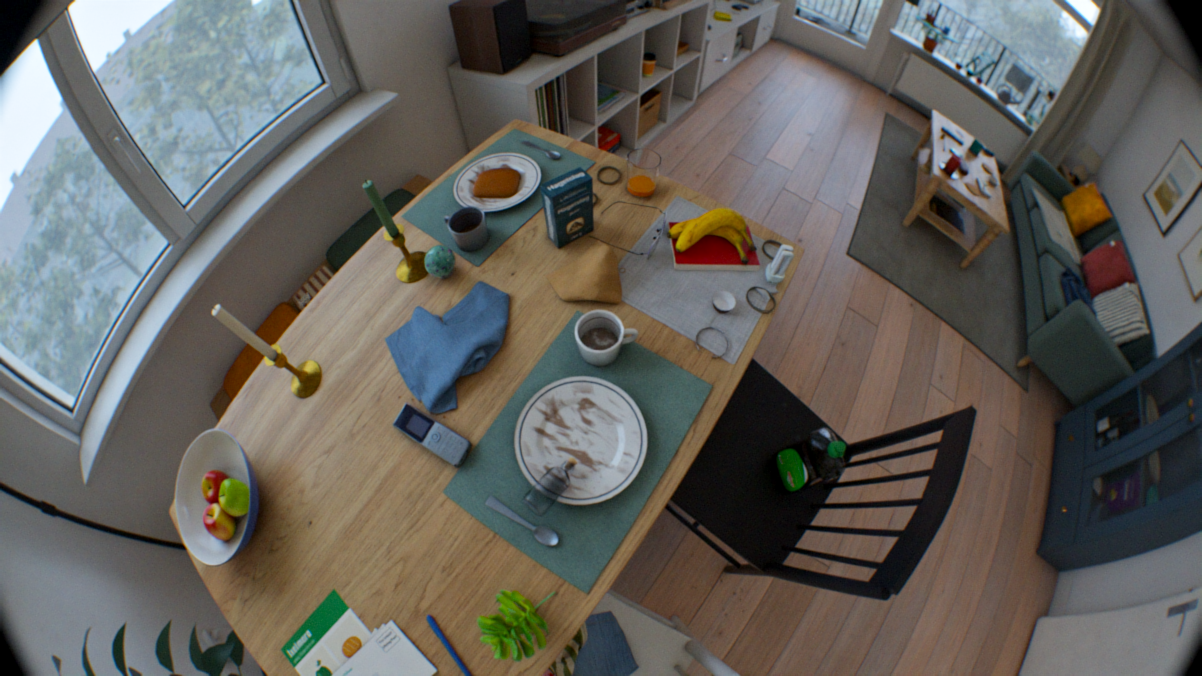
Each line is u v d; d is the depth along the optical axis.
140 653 0.382
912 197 2.043
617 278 0.778
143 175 0.509
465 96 1.292
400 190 1.300
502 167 0.942
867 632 1.085
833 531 0.729
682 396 0.699
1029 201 1.677
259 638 0.471
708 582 1.211
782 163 2.088
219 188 0.763
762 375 1.038
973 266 1.825
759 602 1.172
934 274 1.776
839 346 1.586
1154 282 0.795
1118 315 0.946
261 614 0.495
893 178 2.109
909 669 0.985
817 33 2.719
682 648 0.755
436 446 0.639
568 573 0.574
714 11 2.209
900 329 1.628
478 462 0.647
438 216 0.880
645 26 1.393
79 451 0.472
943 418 0.625
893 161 2.197
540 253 0.832
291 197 0.998
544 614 0.547
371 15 0.833
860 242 1.839
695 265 0.804
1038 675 0.681
